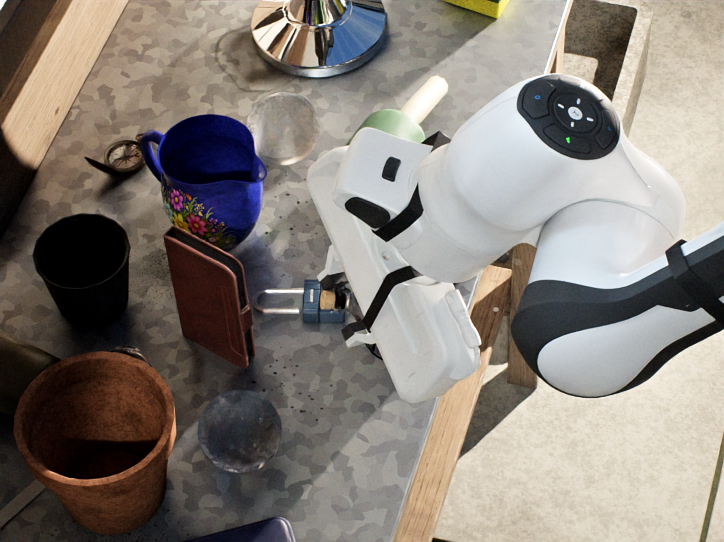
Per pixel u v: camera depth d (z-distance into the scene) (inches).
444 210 49.87
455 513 102.11
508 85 77.73
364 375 68.83
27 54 74.05
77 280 72.04
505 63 78.54
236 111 77.48
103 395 64.86
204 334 69.14
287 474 66.29
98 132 77.10
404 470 66.18
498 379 107.58
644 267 46.22
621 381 47.79
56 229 69.95
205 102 77.88
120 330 70.63
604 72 120.56
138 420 65.24
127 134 76.95
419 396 53.81
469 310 70.91
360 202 50.73
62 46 75.83
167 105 77.88
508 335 109.50
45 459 63.59
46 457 63.75
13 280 72.38
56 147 76.68
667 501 101.94
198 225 70.34
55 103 76.41
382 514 65.09
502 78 78.00
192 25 80.83
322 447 66.94
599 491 102.56
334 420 67.65
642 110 120.26
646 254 48.19
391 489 65.71
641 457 103.80
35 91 74.11
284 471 66.37
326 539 64.55
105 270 71.93
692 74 122.11
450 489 103.09
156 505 64.92
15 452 67.36
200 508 65.56
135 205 74.50
